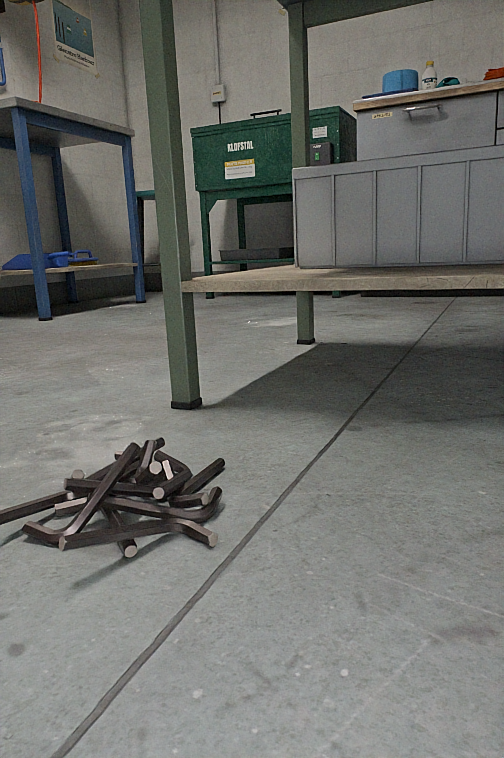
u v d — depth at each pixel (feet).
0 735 1.040
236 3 10.558
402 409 2.934
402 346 4.688
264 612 1.355
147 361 4.565
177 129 2.843
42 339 6.082
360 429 2.651
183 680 1.152
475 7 8.994
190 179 11.784
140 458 2.103
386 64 9.724
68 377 4.101
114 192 11.780
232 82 10.935
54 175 10.079
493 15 8.918
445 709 1.050
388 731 1.009
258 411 3.022
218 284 2.861
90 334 6.292
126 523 1.835
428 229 3.329
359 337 5.237
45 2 9.811
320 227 3.622
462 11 9.080
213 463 2.206
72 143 9.729
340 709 1.062
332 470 2.186
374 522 1.764
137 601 1.421
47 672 1.192
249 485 2.084
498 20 8.905
